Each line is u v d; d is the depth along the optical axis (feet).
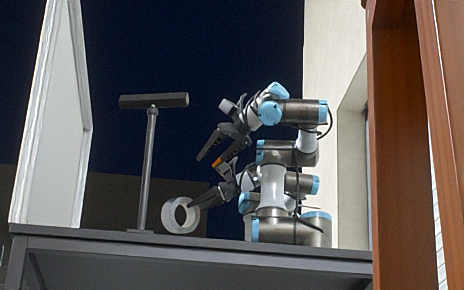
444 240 0.983
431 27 1.102
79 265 6.735
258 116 7.266
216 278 6.869
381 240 1.664
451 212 0.945
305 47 16.115
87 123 10.444
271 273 6.681
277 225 7.471
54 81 7.705
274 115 7.243
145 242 6.174
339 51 12.974
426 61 1.136
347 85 12.189
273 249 6.241
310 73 15.299
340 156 12.428
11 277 5.994
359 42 11.706
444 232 0.984
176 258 6.173
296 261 6.252
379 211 1.692
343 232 11.898
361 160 12.441
